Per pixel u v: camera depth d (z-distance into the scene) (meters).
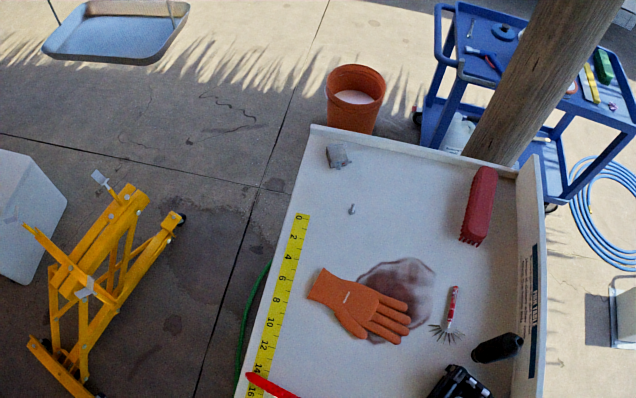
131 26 1.150
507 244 0.883
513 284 0.833
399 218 0.913
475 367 0.741
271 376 0.734
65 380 1.379
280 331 0.780
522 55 0.836
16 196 1.498
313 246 0.875
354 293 0.812
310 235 0.888
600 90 1.357
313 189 0.947
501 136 1.035
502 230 0.901
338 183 0.957
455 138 1.701
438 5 1.482
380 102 1.862
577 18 0.649
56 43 1.103
